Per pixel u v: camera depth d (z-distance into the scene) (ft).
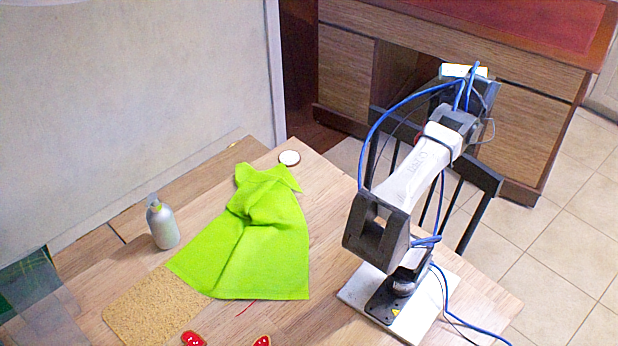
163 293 3.806
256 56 6.077
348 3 6.924
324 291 3.822
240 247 4.033
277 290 3.818
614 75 8.208
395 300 3.681
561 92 6.083
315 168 4.679
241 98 6.285
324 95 8.307
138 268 3.965
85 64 4.576
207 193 4.485
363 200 2.595
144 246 4.106
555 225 7.293
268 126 6.953
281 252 4.053
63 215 5.297
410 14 6.474
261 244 4.095
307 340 3.559
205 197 4.454
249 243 4.081
